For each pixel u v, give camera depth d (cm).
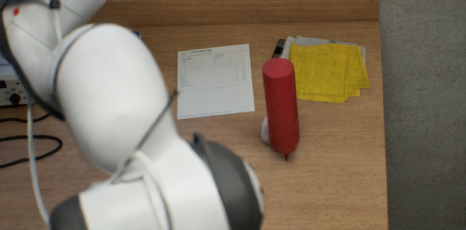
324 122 166.5
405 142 212.3
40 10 111.1
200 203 85.3
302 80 173.8
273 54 181.9
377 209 148.9
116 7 192.3
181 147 88.1
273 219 149.6
